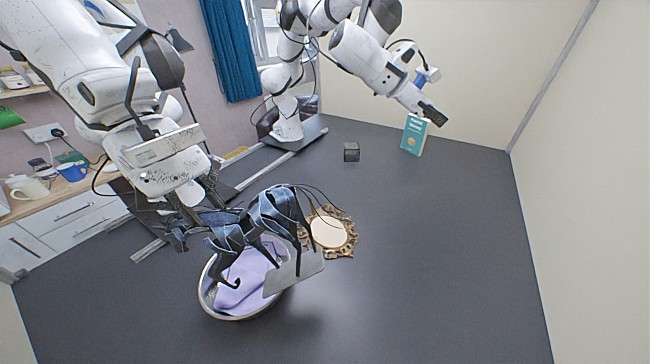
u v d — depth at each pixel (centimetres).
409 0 102.3
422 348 44.4
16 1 21.1
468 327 47.4
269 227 36.0
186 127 27.5
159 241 64.9
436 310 50.4
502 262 60.5
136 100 26.7
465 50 101.5
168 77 36.4
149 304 51.8
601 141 50.5
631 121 43.9
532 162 82.6
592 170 50.2
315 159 108.4
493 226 71.4
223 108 217.6
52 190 111.3
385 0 44.4
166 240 64.5
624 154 42.9
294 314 50.0
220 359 43.1
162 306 51.5
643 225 34.6
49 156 128.3
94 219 121.6
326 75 147.2
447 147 118.1
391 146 119.5
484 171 98.5
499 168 100.5
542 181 70.6
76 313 50.1
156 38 33.9
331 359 43.1
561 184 60.1
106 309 50.8
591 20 74.1
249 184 90.8
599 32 66.7
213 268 37.2
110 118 26.1
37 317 49.3
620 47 54.7
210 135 214.8
